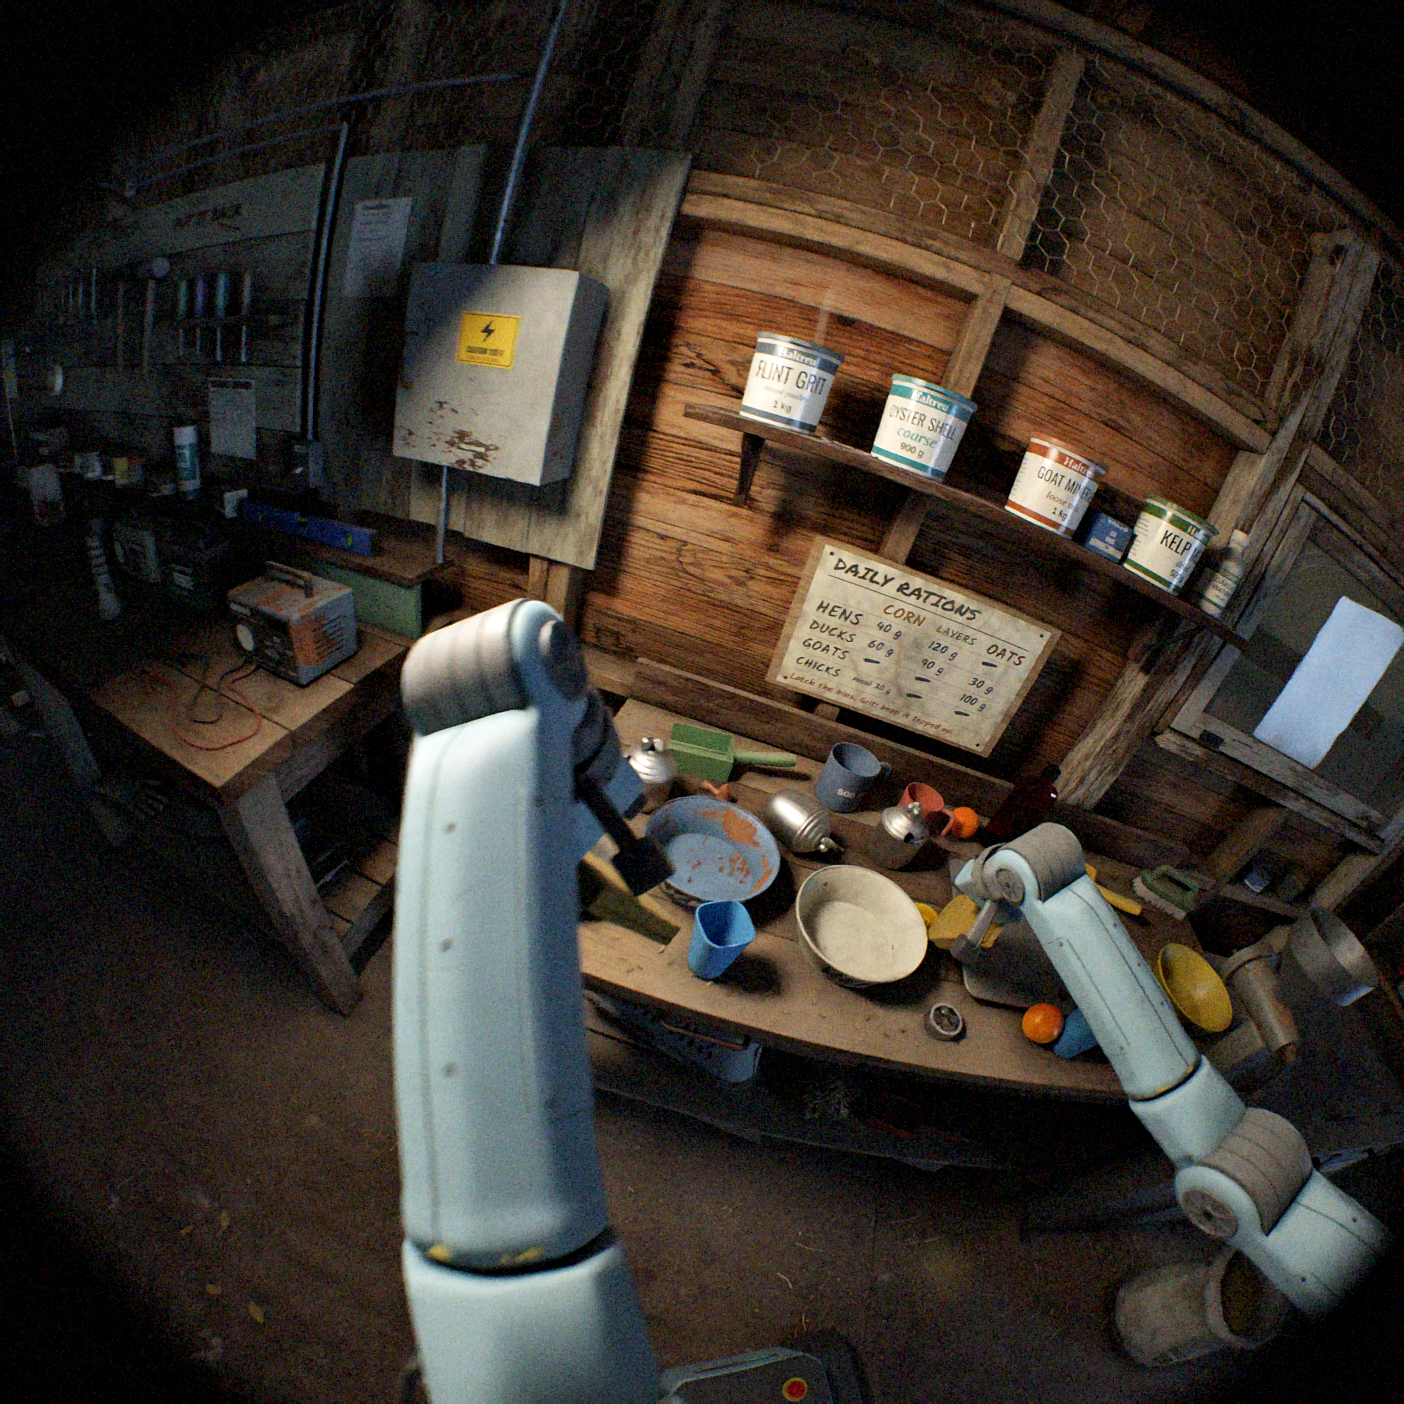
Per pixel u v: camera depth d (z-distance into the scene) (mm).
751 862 815
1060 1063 625
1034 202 528
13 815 990
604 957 634
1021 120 505
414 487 955
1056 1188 968
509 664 222
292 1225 666
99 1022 763
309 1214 701
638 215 641
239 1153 731
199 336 811
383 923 1361
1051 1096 677
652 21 495
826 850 830
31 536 884
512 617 232
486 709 228
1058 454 622
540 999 169
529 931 179
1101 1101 676
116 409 941
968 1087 684
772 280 752
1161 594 653
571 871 215
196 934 1082
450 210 654
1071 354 707
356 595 976
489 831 190
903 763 1069
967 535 918
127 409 938
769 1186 1061
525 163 602
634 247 671
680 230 725
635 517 1027
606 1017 1139
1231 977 625
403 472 942
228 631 853
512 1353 92
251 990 1045
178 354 839
